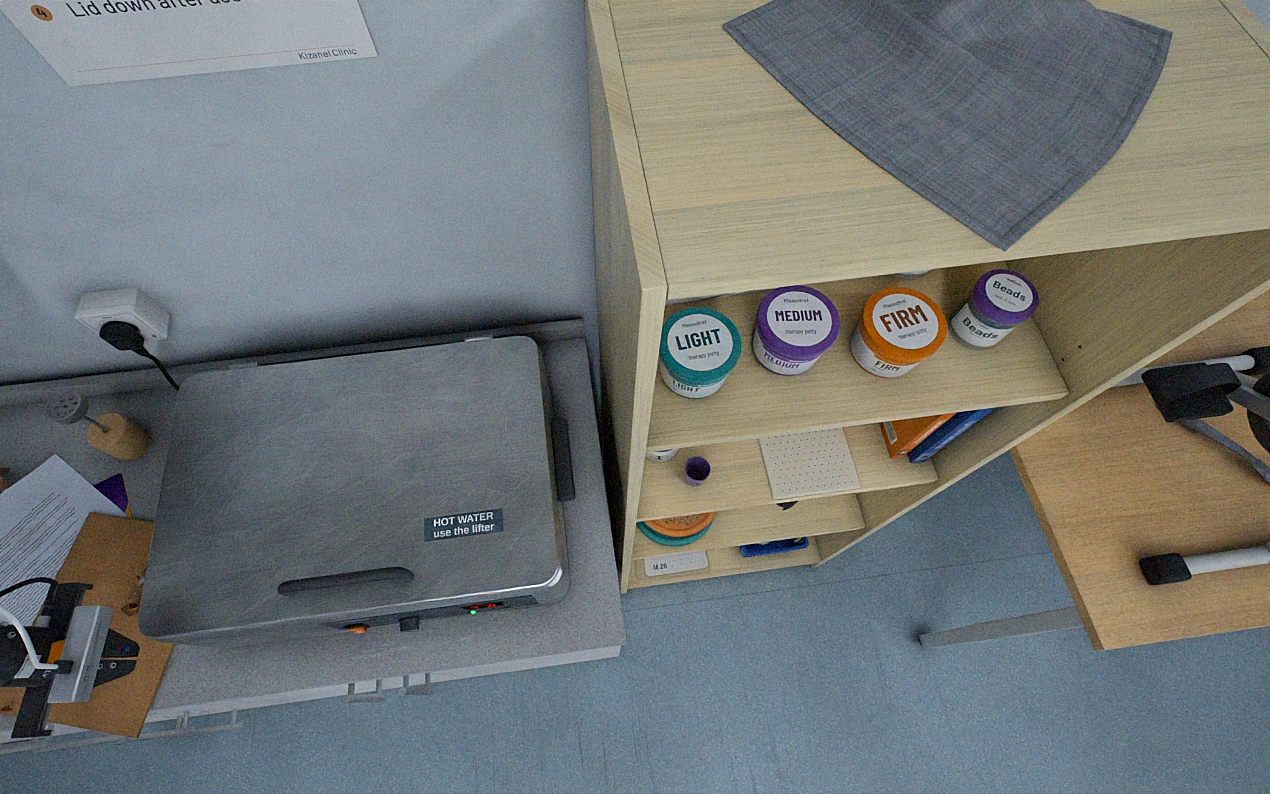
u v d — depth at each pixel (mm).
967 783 1571
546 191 838
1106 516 1117
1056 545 1102
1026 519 1852
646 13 560
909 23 514
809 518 1416
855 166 479
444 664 902
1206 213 454
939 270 857
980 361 797
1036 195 461
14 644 629
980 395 776
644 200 468
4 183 719
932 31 505
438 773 1600
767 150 488
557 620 925
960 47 500
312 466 855
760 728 1631
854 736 1620
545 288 1034
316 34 610
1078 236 447
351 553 804
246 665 906
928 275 854
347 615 790
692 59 533
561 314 1110
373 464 855
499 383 905
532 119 732
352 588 786
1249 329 1274
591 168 812
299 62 633
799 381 789
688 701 1661
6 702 885
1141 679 1665
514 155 777
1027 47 530
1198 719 1623
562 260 974
